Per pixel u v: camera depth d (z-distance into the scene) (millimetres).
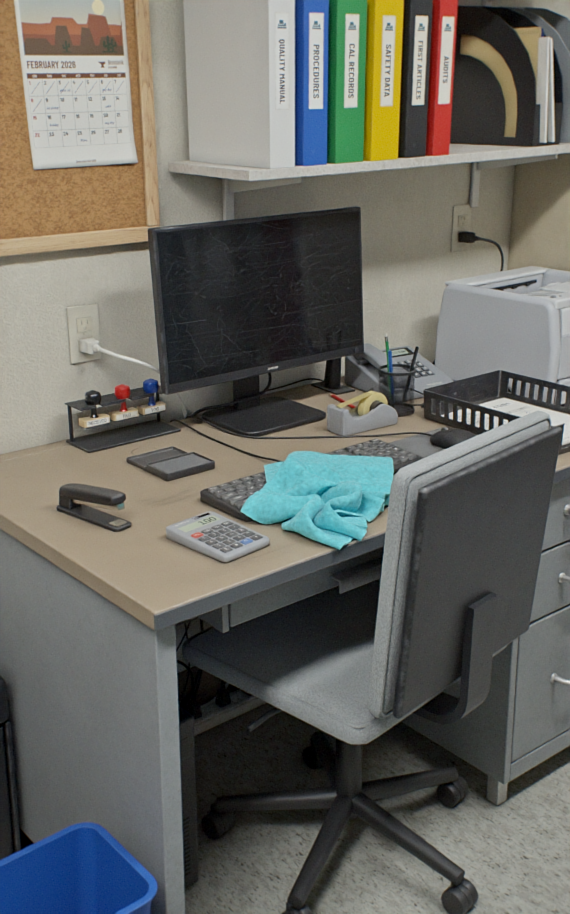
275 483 1848
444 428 2147
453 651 1778
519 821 2233
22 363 2117
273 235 2222
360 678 1862
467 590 1750
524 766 2260
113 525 1770
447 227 2789
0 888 1672
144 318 2269
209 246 2126
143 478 1998
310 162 2089
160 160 2201
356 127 2141
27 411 2150
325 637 1997
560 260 2841
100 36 2037
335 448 2155
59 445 2180
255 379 2374
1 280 2047
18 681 1968
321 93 2064
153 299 2088
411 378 2339
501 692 2175
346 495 1789
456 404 2251
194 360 2153
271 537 1738
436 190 2729
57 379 2174
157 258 2056
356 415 2289
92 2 2012
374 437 2219
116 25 2053
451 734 2317
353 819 2126
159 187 2215
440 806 2275
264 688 1863
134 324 2257
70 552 1689
